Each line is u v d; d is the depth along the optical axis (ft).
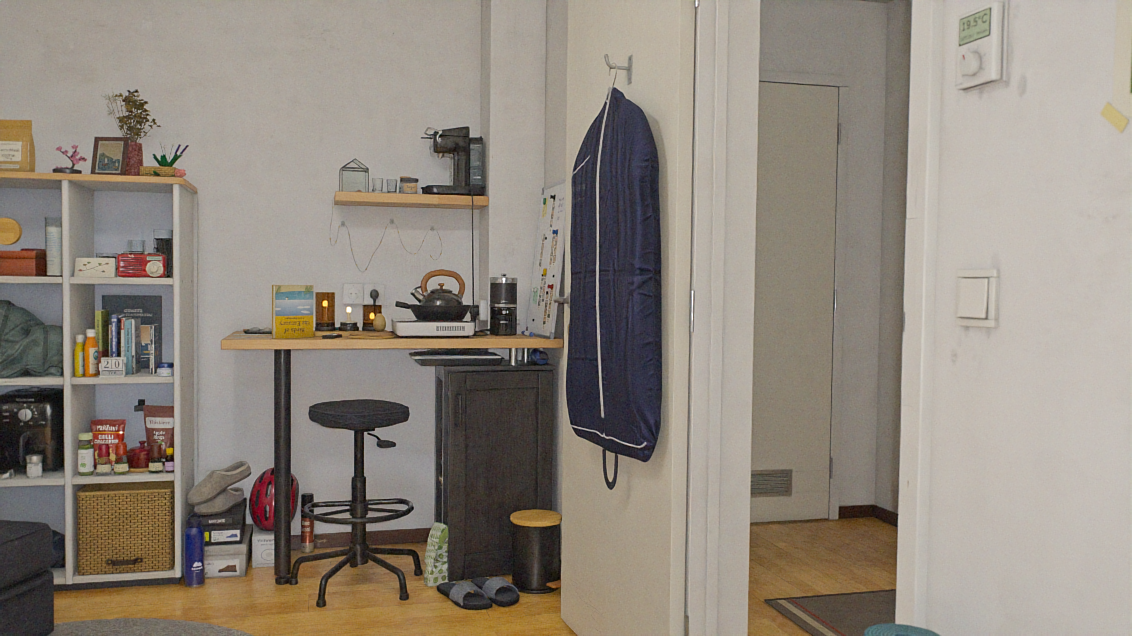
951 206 4.613
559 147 12.031
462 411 11.448
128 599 10.840
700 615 7.711
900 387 14.504
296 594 11.081
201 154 12.441
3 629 8.890
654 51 7.946
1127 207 3.613
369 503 11.686
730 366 7.681
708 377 7.638
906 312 4.854
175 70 12.317
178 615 10.344
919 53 4.751
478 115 13.325
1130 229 3.599
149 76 12.243
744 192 7.645
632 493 8.417
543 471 11.946
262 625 10.075
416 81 13.091
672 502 7.650
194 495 11.687
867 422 15.082
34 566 9.219
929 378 4.747
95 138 11.242
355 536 11.330
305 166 12.773
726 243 7.626
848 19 14.690
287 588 11.292
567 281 10.091
